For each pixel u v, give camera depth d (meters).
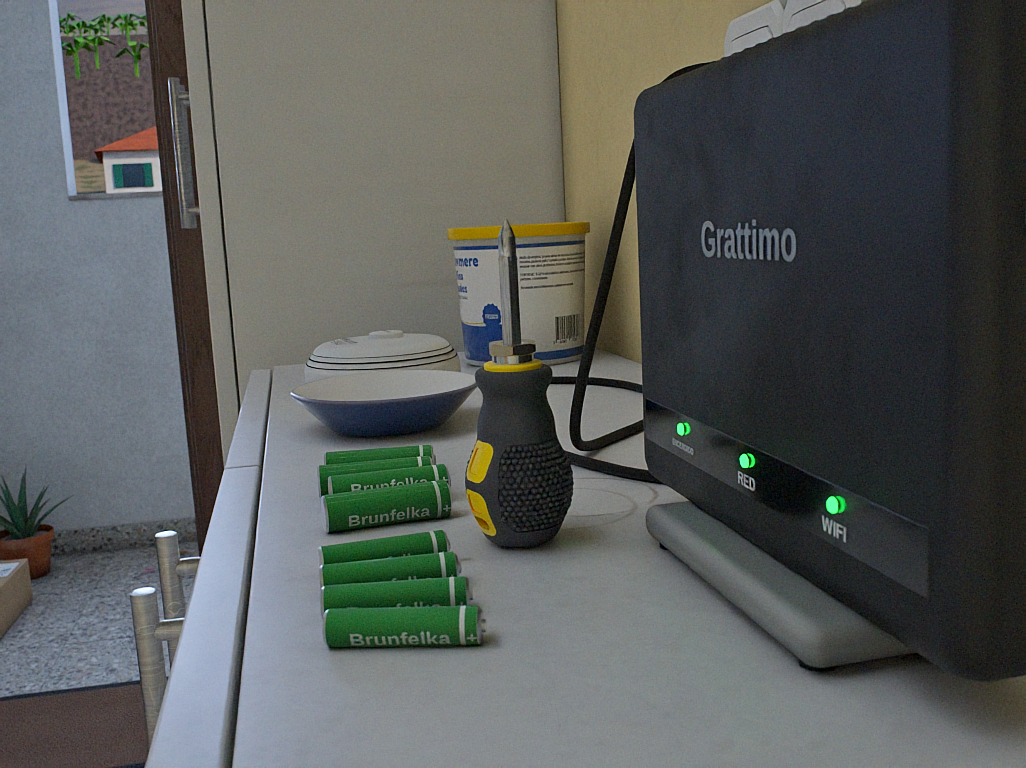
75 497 3.136
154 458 3.171
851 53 0.225
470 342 0.814
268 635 0.290
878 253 0.222
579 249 0.803
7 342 3.030
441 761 0.217
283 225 0.911
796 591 0.265
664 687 0.246
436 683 0.254
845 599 0.250
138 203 3.054
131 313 3.095
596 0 0.819
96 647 2.409
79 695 2.116
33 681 2.232
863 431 0.234
